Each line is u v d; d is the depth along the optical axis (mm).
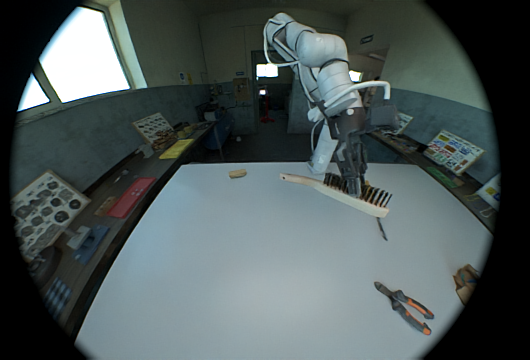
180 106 1589
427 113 745
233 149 2751
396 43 814
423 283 173
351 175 179
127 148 853
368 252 284
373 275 234
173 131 1320
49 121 283
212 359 137
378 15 842
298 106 2865
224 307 221
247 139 3176
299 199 471
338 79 166
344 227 360
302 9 1418
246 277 276
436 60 489
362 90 5282
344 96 137
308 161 650
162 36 961
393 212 371
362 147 189
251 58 2153
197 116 2124
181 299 227
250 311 215
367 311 176
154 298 218
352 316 177
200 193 521
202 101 2274
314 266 283
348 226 361
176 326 179
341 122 180
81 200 445
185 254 320
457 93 419
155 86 1074
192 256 316
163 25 913
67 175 408
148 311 192
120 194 543
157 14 773
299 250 322
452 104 487
